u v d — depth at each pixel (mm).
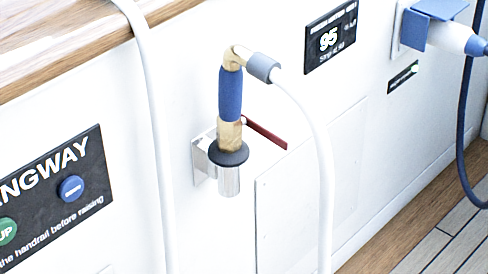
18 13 784
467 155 1810
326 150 813
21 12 785
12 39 740
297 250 1340
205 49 914
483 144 1843
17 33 750
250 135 1072
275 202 1203
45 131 772
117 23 771
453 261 1538
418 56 1400
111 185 886
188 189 1011
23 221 796
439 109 1596
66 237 864
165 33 848
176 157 961
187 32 876
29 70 707
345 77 1216
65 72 745
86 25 760
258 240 1213
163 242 1018
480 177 1745
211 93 960
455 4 1246
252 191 1143
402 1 1242
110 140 852
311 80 1138
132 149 888
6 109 722
